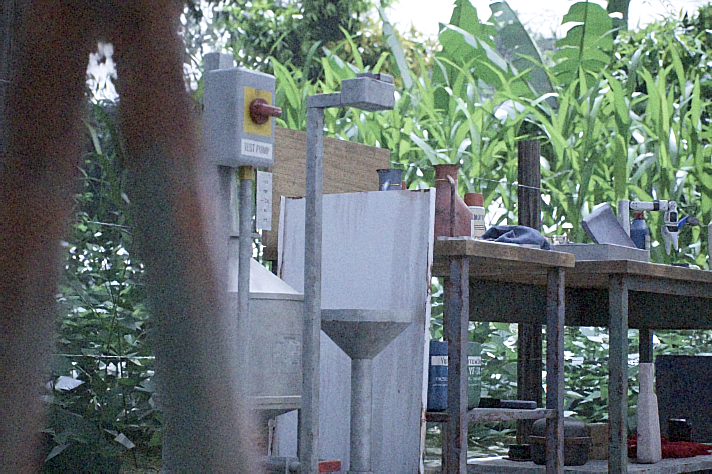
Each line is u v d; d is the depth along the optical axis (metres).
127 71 0.471
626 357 4.059
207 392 0.453
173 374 0.456
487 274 4.254
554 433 3.767
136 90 0.470
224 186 2.772
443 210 3.884
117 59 0.473
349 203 3.573
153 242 0.462
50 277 0.505
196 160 0.470
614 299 4.059
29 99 0.497
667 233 5.060
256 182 3.130
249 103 2.720
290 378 3.029
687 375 5.536
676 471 4.320
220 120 2.715
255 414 3.003
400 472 3.398
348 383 3.509
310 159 2.939
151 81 0.469
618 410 4.030
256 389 2.972
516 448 4.420
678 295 4.836
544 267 3.835
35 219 0.499
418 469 3.354
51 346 0.515
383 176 3.862
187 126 0.471
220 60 2.774
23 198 0.498
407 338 3.433
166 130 0.467
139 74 0.470
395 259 3.479
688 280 4.389
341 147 3.975
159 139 0.466
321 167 2.945
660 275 4.189
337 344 3.263
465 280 3.414
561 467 3.772
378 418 3.450
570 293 4.969
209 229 0.466
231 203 3.127
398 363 3.438
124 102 0.470
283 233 3.673
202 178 0.469
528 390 5.136
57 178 0.501
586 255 4.162
